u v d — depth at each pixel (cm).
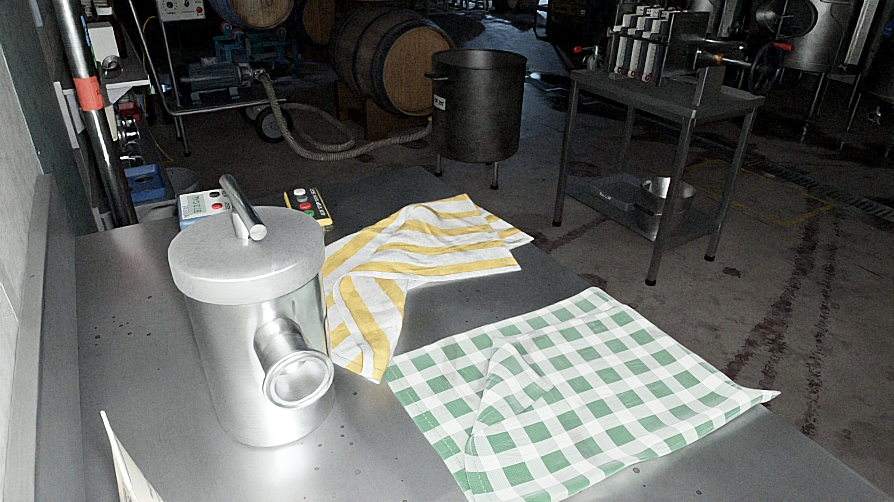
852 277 239.9
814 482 44.5
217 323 40.0
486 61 318.8
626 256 251.5
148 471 44.2
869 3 393.2
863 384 181.3
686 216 244.9
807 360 191.7
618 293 225.8
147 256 72.9
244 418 44.9
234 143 367.7
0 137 56.6
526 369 54.7
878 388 179.6
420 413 50.4
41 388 38.5
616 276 236.8
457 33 763.4
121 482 28.7
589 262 246.3
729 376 184.3
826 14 409.8
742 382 181.9
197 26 788.0
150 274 69.2
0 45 68.2
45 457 34.5
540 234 267.6
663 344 59.0
